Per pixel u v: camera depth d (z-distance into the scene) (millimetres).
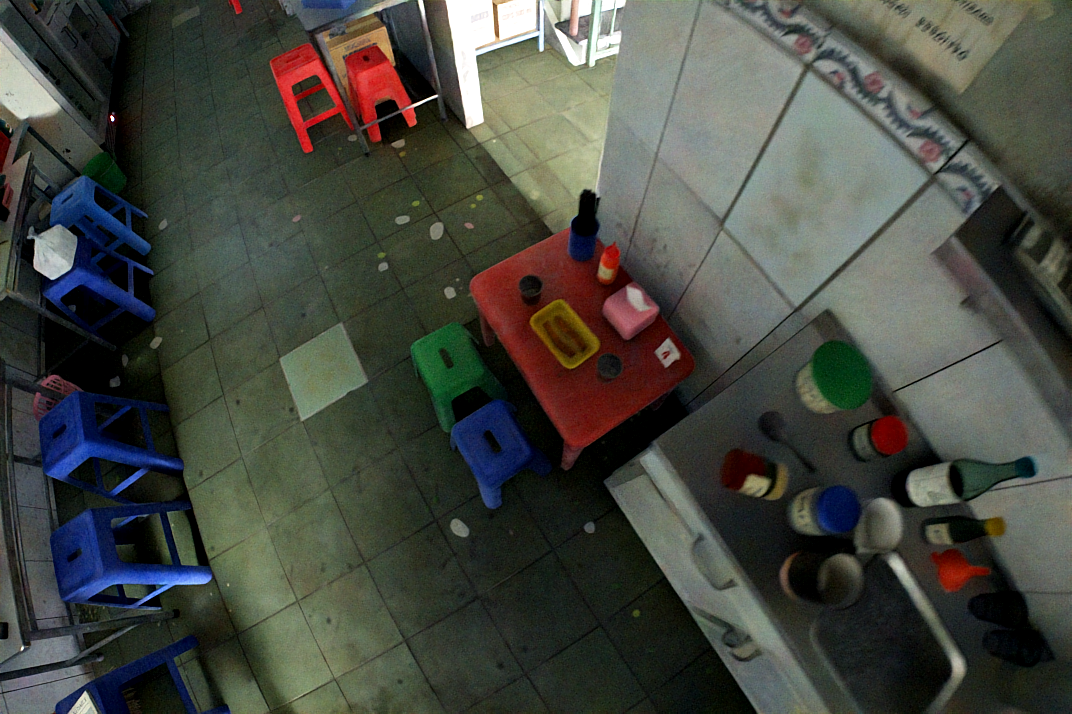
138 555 1297
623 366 1159
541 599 1328
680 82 785
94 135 1892
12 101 1403
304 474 1457
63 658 1011
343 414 1546
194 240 1853
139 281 1764
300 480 1448
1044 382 297
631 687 1222
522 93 2242
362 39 1838
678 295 1235
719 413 732
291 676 1190
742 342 1071
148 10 3072
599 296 1238
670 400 1591
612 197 1271
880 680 553
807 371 704
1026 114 317
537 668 1244
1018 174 357
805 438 716
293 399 1560
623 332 1164
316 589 1310
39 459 1343
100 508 999
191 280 1763
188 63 2529
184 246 1841
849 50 466
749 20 570
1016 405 476
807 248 735
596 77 2318
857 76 479
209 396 1554
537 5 2148
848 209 614
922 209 499
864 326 698
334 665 1217
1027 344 303
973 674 540
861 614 598
